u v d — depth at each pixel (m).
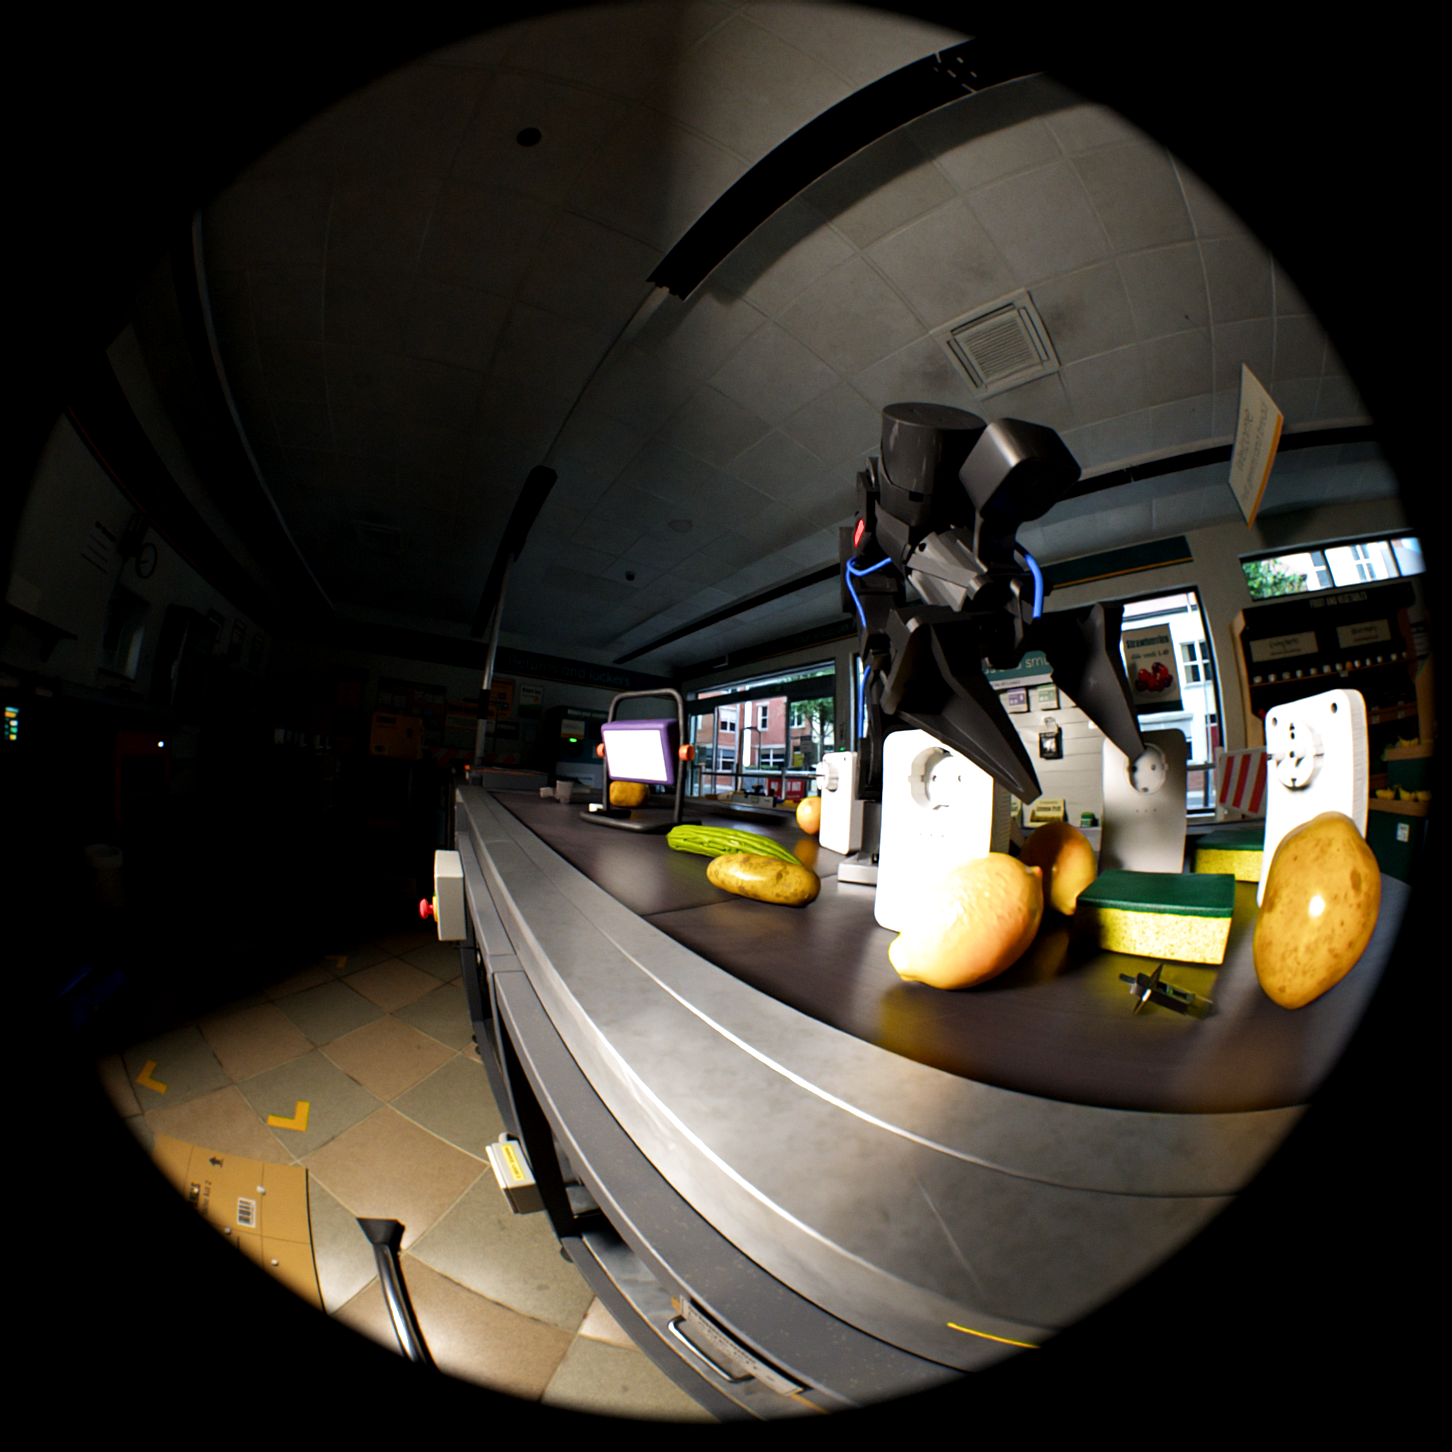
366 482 2.400
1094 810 1.263
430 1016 0.901
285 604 4.176
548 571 4.483
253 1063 0.282
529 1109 0.286
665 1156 0.112
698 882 0.344
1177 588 2.117
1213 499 1.355
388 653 5.384
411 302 1.016
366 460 2.141
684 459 2.661
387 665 5.375
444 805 2.856
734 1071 0.082
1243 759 0.438
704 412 2.187
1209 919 0.073
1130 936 0.113
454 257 0.847
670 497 3.139
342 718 4.514
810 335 1.529
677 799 0.644
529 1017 0.250
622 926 0.190
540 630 6.657
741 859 0.308
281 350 0.835
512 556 1.799
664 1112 0.065
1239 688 1.523
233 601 2.647
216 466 1.337
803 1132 0.057
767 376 1.859
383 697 5.288
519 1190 0.215
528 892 0.223
